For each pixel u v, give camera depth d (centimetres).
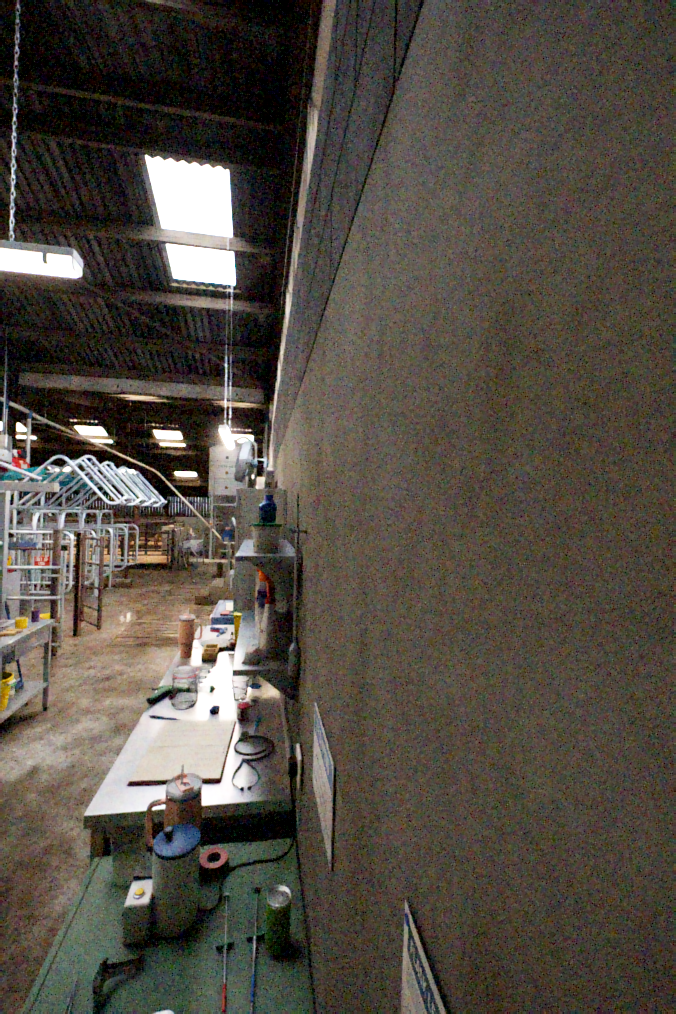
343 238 77.2
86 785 279.3
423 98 39.1
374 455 52.4
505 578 23.9
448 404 31.9
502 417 24.7
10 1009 154.0
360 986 51.7
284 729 168.8
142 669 483.9
